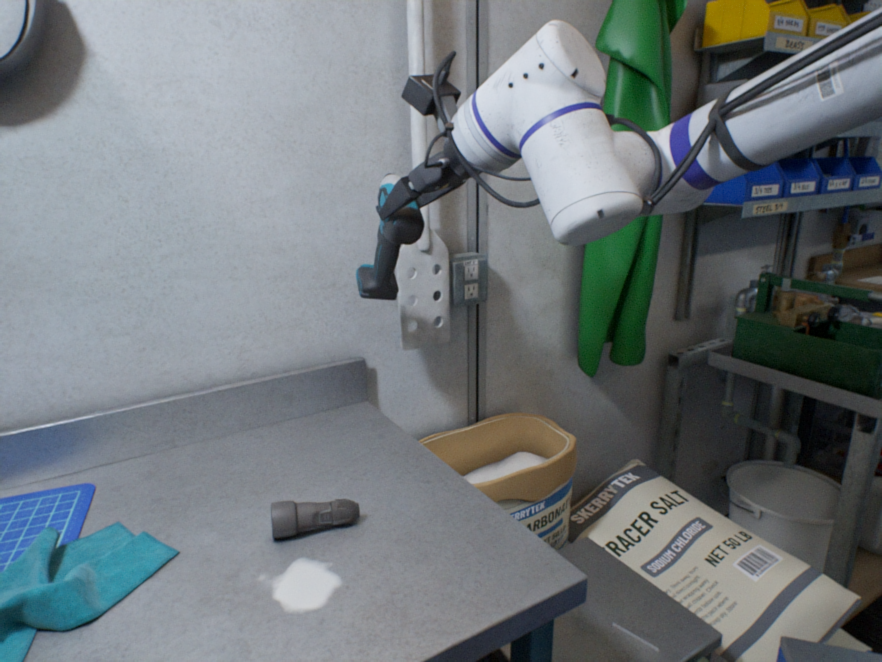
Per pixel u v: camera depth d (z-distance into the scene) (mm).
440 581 661
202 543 737
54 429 887
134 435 950
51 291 866
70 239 862
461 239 1220
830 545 1323
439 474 886
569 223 604
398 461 928
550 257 1359
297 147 1002
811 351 1308
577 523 1419
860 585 1623
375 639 582
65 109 821
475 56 1131
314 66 983
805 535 1504
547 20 1199
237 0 899
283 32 945
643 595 1084
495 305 1309
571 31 632
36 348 873
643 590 1096
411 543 728
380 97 1056
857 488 1253
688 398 1791
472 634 585
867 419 1261
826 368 1286
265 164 981
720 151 592
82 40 812
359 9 998
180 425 985
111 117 852
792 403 2029
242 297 1016
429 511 794
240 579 671
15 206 819
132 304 928
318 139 1017
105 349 923
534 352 1406
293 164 1005
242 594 648
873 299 1258
